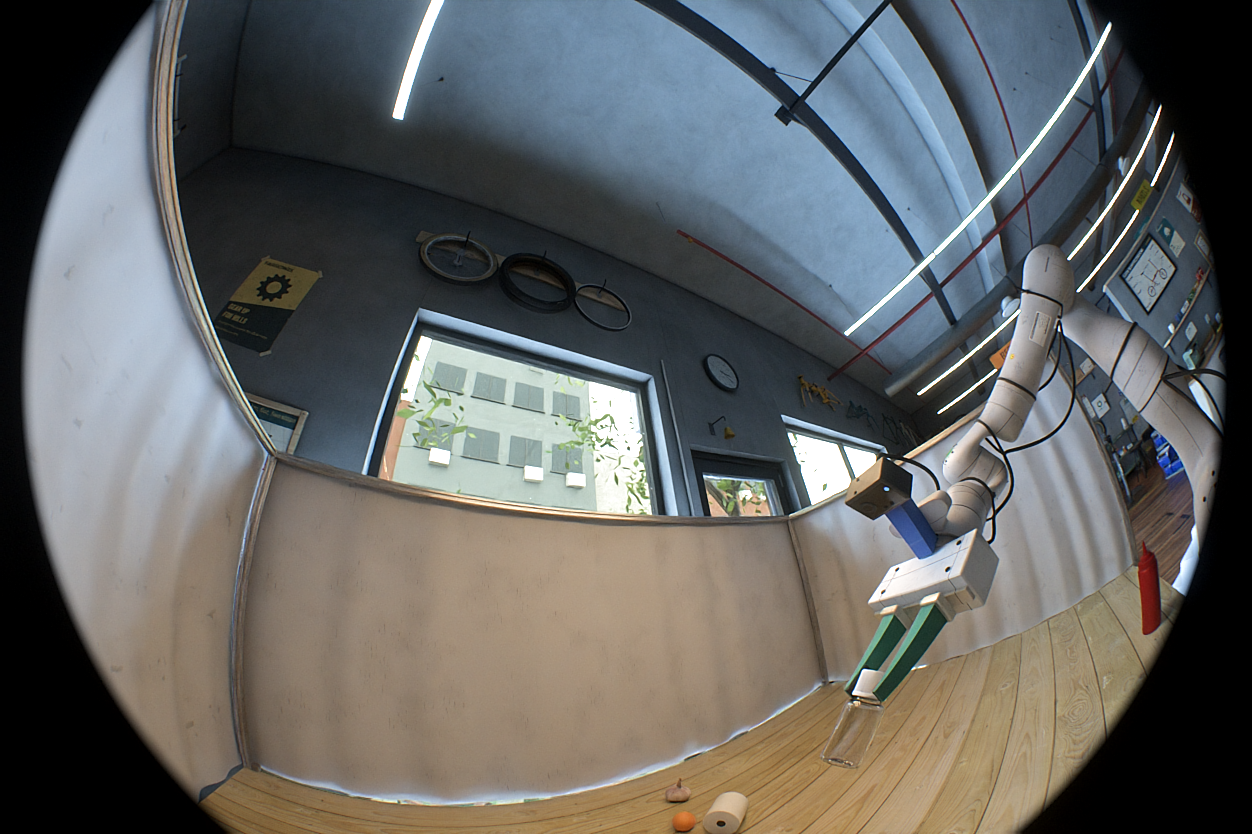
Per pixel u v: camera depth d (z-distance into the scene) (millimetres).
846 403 3989
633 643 804
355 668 437
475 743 463
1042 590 415
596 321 2230
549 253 2424
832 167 2255
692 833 261
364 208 1715
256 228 1172
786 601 1144
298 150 1562
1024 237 2550
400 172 1992
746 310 3522
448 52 1410
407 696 465
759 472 2320
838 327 3850
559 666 674
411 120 1713
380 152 1826
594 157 2179
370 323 1361
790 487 2351
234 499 405
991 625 523
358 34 1093
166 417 206
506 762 459
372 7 977
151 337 163
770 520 1335
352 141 1687
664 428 1975
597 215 2558
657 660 794
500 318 1815
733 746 632
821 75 1276
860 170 1754
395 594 599
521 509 862
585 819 333
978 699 291
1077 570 321
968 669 452
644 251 2868
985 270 2861
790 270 3126
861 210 2568
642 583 933
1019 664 286
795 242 2865
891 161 2140
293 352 1066
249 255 1089
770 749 552
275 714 244
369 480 689
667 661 803
